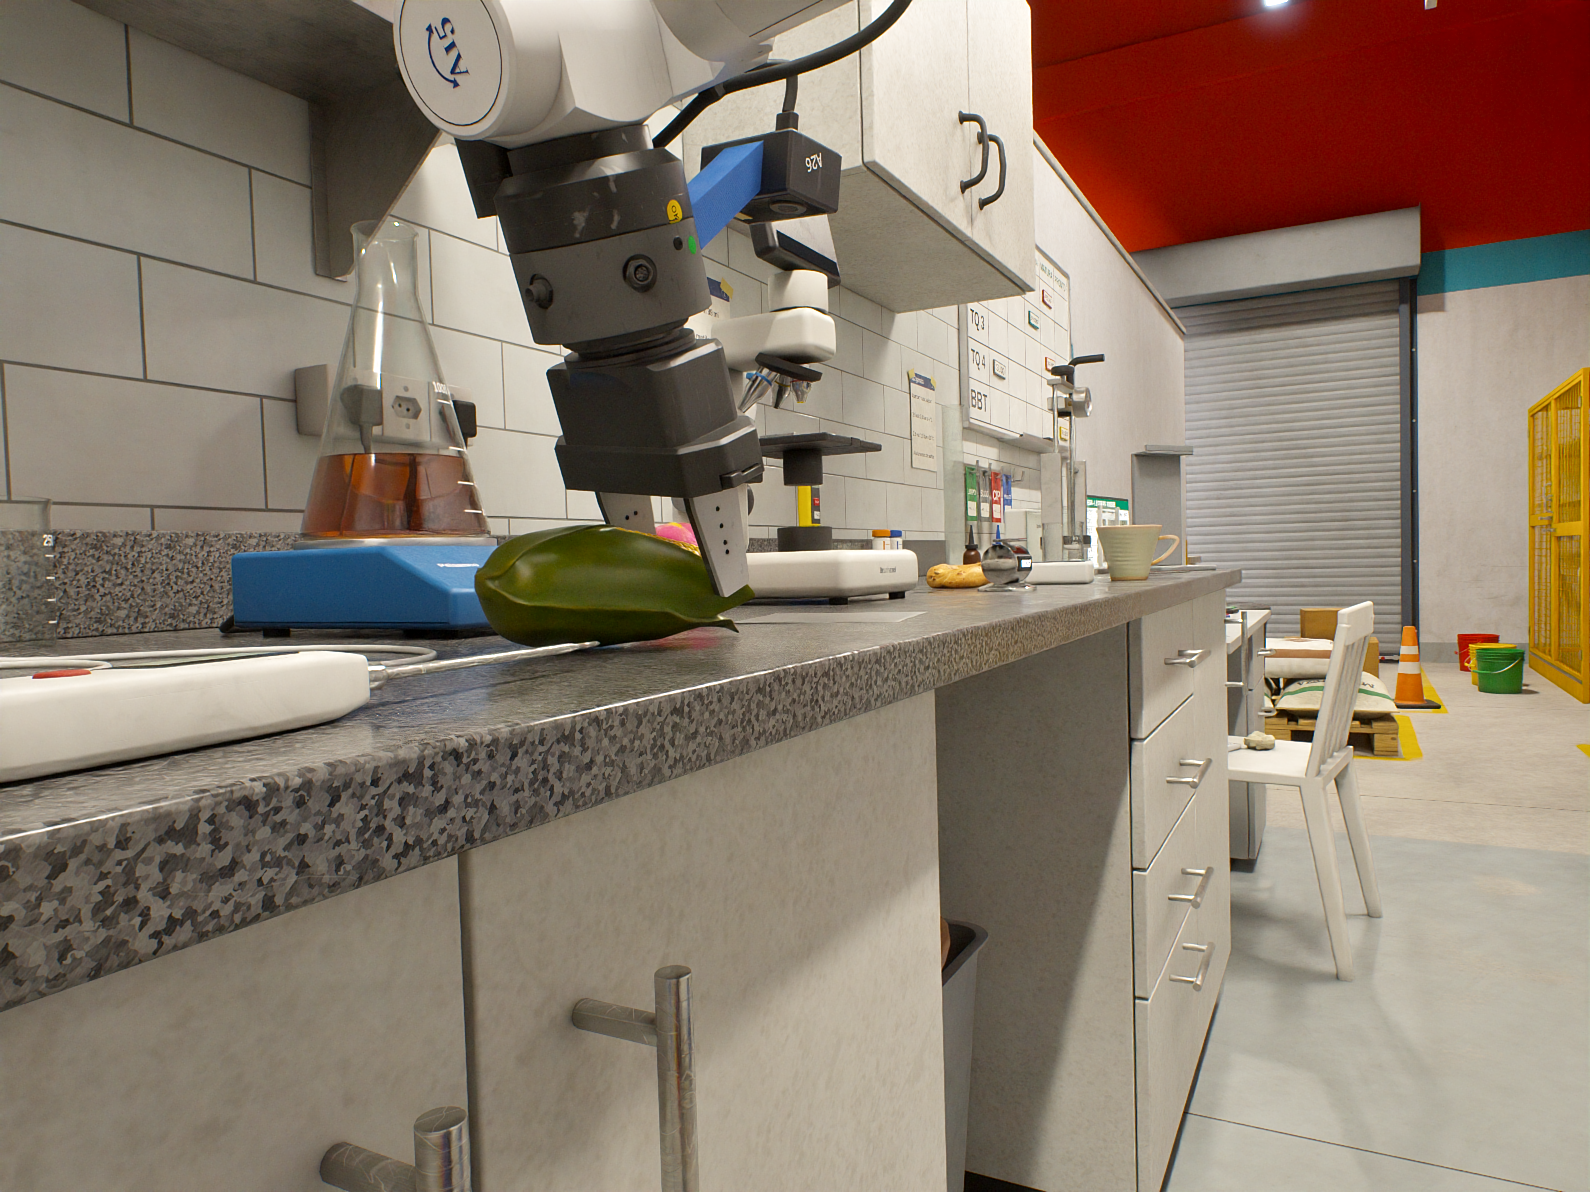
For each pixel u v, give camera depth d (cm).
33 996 17.5
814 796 49.4
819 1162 49.5
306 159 95.8
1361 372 825.0
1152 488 205.9
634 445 50.0
